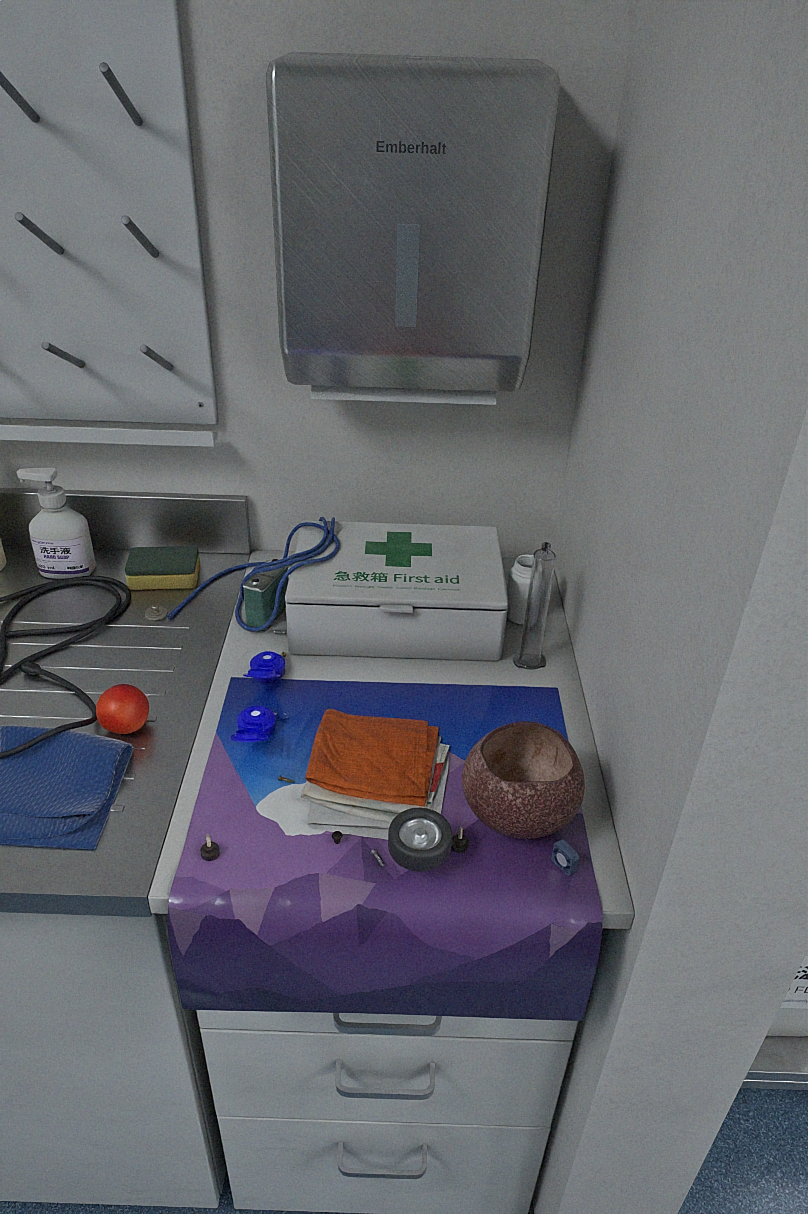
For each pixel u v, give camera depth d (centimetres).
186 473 124.7
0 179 101.7
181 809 89.5
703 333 67.5
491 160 89.2
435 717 101.8
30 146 99.7
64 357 107.8
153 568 120.4
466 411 118.5
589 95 97.1
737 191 61.4
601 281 104.1
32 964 93.4
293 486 125.6
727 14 64.6
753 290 58.0
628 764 85.0
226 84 97.2
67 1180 123.5
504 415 118.8
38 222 104.3
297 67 85.3
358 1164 118.9
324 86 85.7
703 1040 87.7
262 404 118.5
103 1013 98.6
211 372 114.6
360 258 94.9
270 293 110.1
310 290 96.9
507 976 83.2
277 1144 116.0
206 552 130.3
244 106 98.4
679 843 70.9
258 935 81.0
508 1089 106.5
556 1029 98.6
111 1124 113.7
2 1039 102.2
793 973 80.9
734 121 62.4
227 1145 116.4
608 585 95.6
